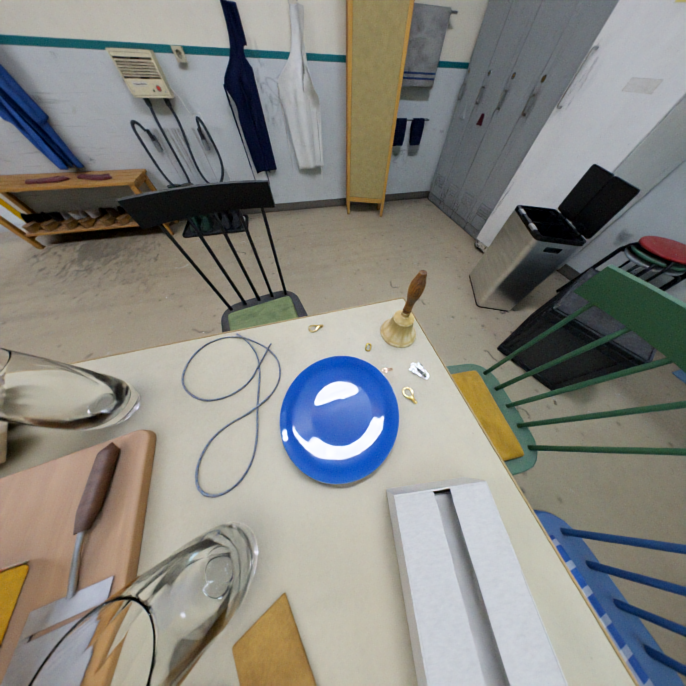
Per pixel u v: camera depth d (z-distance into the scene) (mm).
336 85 1645
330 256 1816
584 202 1046
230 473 265
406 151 2170
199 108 1543
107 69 1309
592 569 425
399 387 343
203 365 354
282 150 1877
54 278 1524
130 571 206
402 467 276
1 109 1254
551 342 1013
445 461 282
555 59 1220
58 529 218
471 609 187
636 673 339
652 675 356
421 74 1674
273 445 286
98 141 1535
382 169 1928
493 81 1572
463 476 272
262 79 1516
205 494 249
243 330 401
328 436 289
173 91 1448
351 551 227
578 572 406
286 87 1549
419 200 2609
